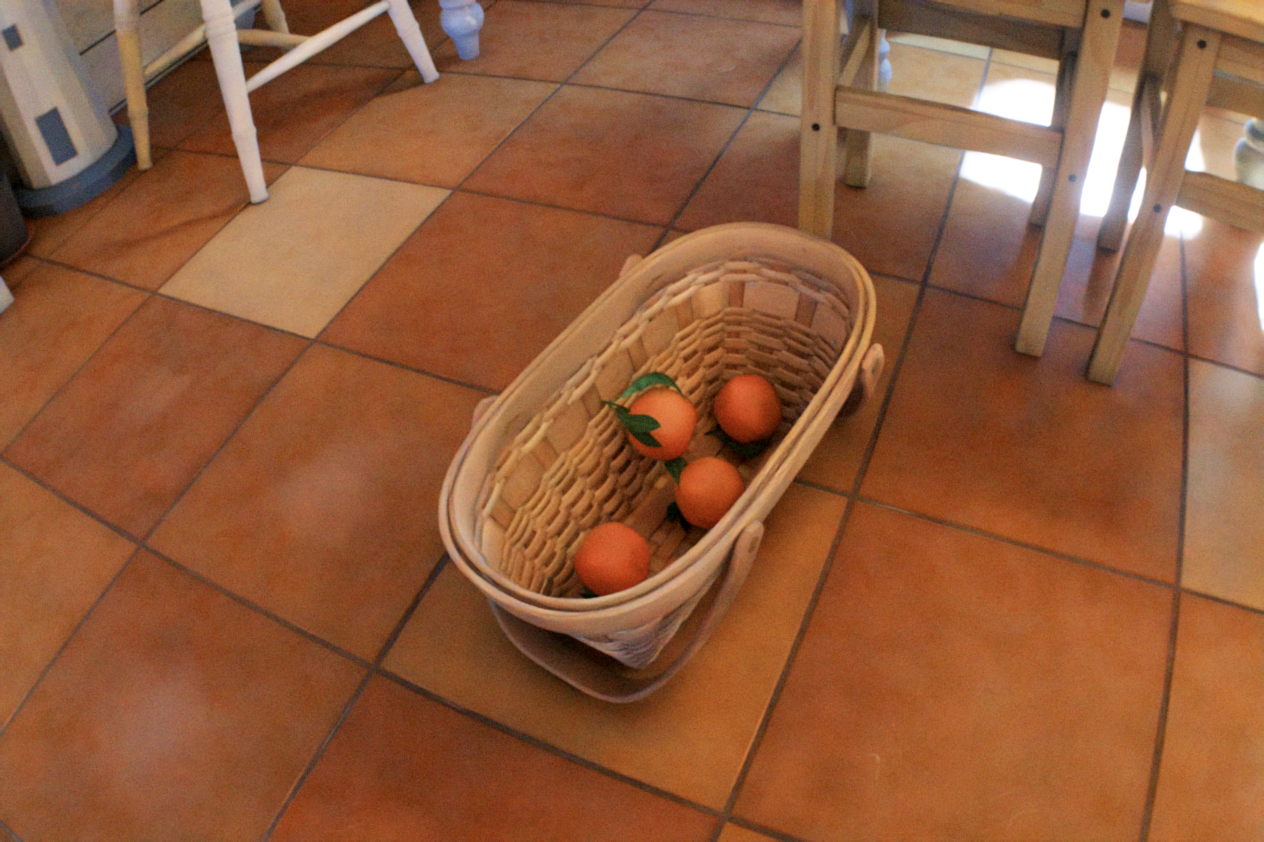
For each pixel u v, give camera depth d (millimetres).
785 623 768
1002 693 697
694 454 896
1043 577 766
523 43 1604
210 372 1064
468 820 671
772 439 905
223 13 1149
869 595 777
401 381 1016
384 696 752
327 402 1005
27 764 713
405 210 1253
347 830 669
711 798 669
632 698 696
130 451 985
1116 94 1341
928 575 783
